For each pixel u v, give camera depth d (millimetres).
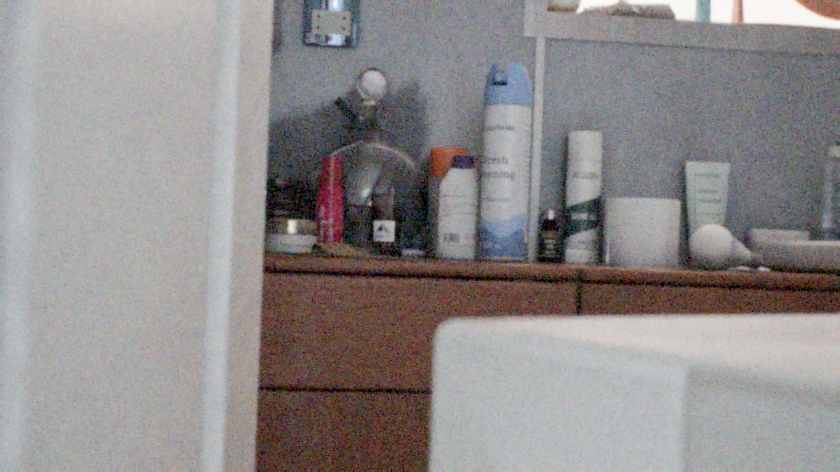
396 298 1234
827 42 1669
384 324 1232
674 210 1501
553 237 1578
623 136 1632
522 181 1389
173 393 329
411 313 1236
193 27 338
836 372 188
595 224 1568
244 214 443
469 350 266
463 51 1602
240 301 441
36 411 200
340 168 1431
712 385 200
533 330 257
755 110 1657
